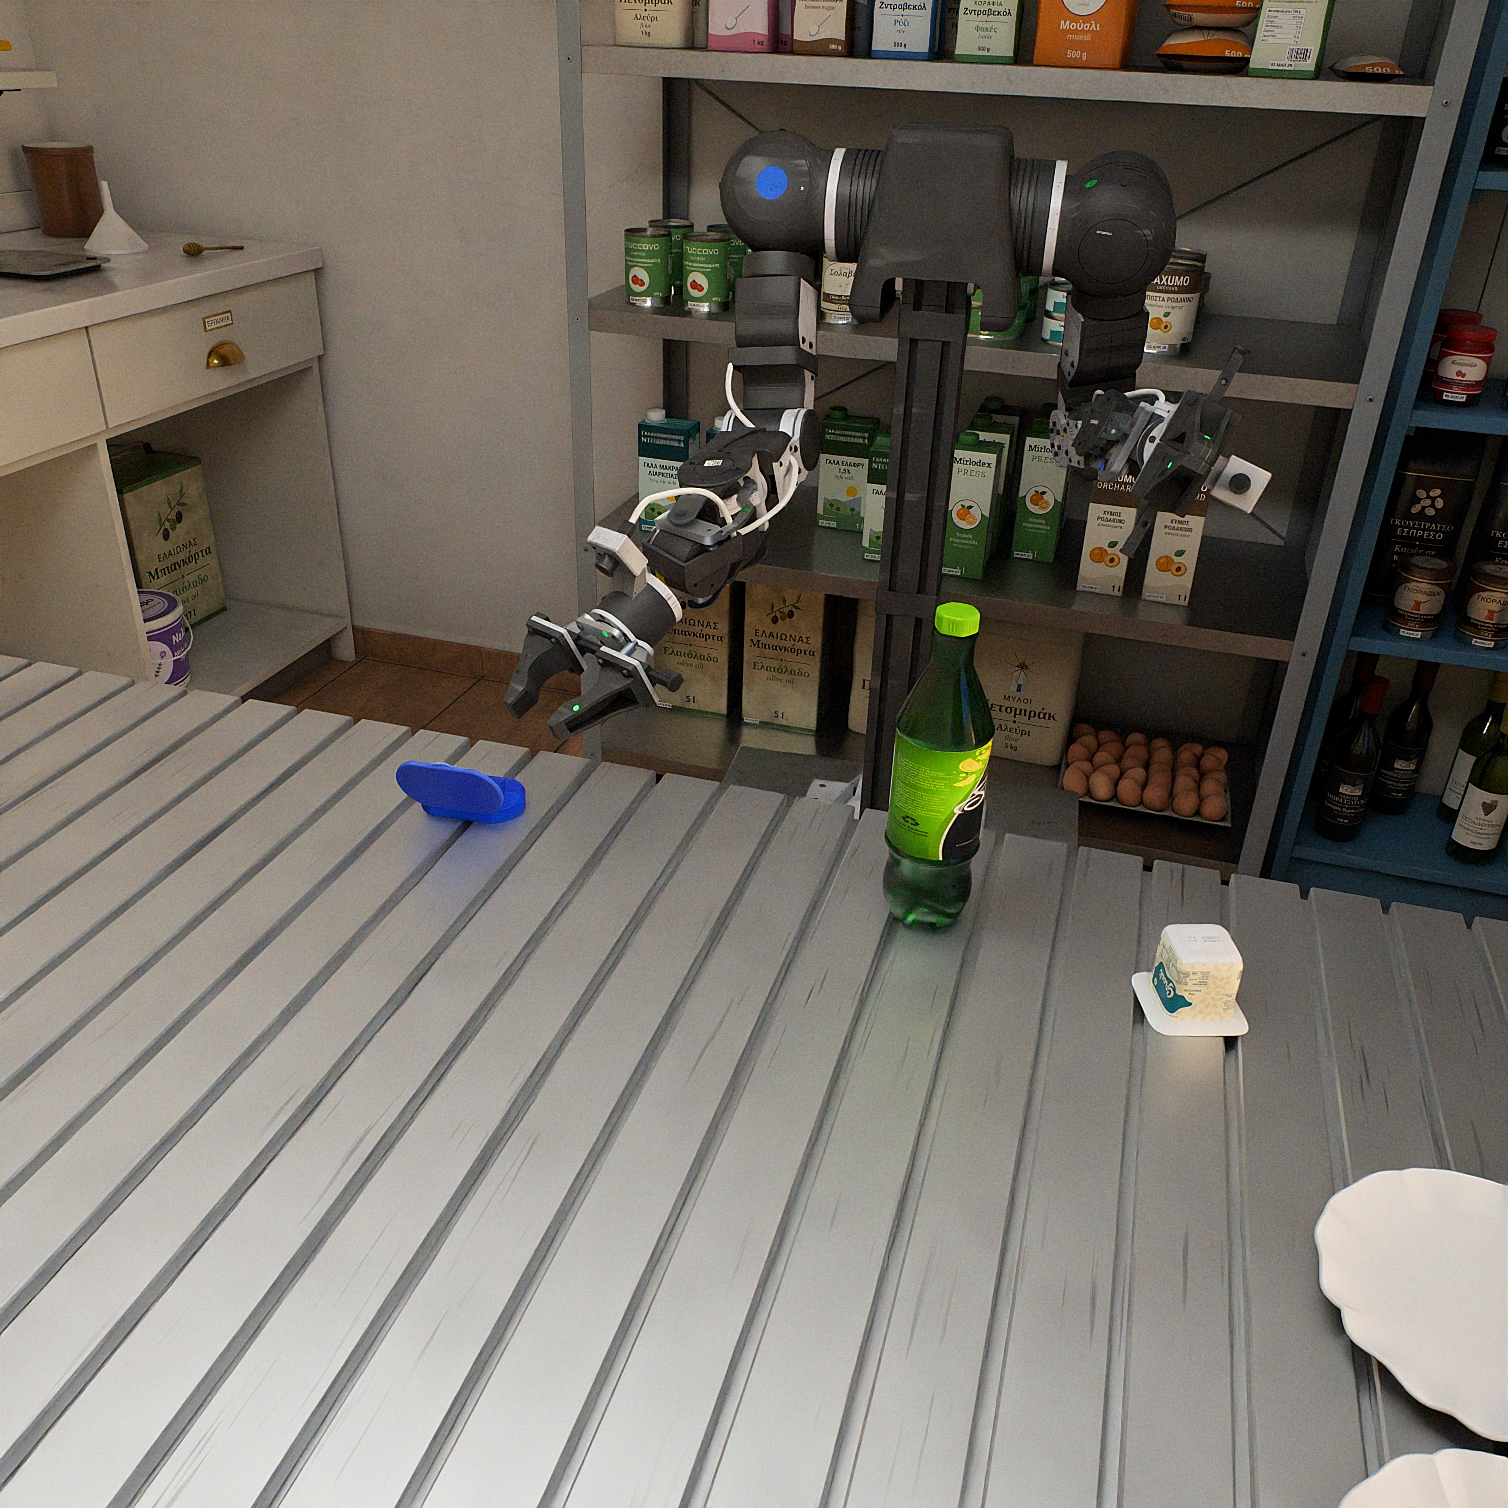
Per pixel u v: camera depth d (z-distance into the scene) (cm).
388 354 270.4
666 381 252.7
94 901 90.4
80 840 96.8
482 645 296.9
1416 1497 55.3
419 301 263.0
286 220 263.4
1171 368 184.9
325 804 102.8
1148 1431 58.9
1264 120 207.0
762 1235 67.6
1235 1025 82.8
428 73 241.8
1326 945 91.0
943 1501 55.7
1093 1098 77.1
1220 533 238.0
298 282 259.1
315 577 295.7
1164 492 102.2
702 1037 80.5
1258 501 233.6
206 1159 70.7
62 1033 79.0
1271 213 212.6
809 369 124.8
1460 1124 76.3
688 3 190.1
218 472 290.3
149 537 272.8
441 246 256.4
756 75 183.2
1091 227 114.3
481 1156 71.8
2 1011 81.6
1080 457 127.0
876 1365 62.6
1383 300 173.2
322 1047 78.6
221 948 86.4
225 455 287.7
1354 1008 85.2
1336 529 188.1
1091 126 214.4
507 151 244.1
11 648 247.1
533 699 106.2
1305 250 213.6
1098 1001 84.9
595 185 242.3
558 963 86.3
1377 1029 83.5
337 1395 60.0
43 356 203.5
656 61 186.2
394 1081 76.3
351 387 276.5
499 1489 55.5
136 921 88.6
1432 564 206.4
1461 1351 62.2
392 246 259.4
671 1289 64.5
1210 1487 56.7
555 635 106.2
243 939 87.3
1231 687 250.6
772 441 118.3
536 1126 73.6
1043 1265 66.6
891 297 130.9
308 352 265.9
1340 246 211.9
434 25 237.6
